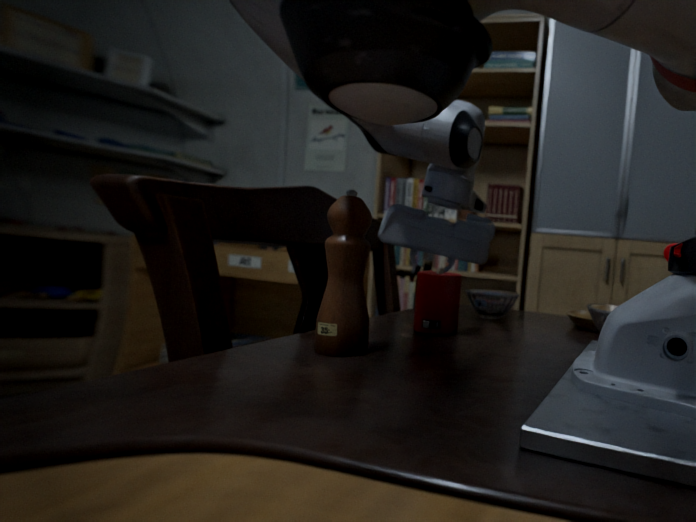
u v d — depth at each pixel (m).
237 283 2.546
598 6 0.228
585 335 0.660
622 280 1.771
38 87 2.674
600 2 0.226
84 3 2.599
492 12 0.245
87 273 2.677
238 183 2.541
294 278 1.960
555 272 1.833
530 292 1.852
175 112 2.419
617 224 1.766
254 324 2.534
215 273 0.426
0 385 2.264
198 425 0.246
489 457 0.234
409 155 0.636
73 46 2.470
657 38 0.261
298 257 0.572
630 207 1.759
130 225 0.397
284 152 2.464
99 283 2.703
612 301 1.782
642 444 0.236
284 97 2.448
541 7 0.235
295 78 2.429
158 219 0.397
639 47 0.279
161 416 0.260
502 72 1.870
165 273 0.407
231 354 0.385
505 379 0.385
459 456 0.232
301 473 0.183
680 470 0.219
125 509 0.172
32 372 2.246
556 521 0.165
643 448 0.231
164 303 0.410
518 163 2.174
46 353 2.271
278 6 0.280
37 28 2.483
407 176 2.270
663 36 0.259
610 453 0.230
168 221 0.400
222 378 0.321
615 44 1.744
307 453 0.220
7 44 2.460
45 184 2.716
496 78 1.940
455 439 0.253
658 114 1.722
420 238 0.716
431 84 0.235
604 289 1.787
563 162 1.807
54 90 2.666
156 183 0.402
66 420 0.270
